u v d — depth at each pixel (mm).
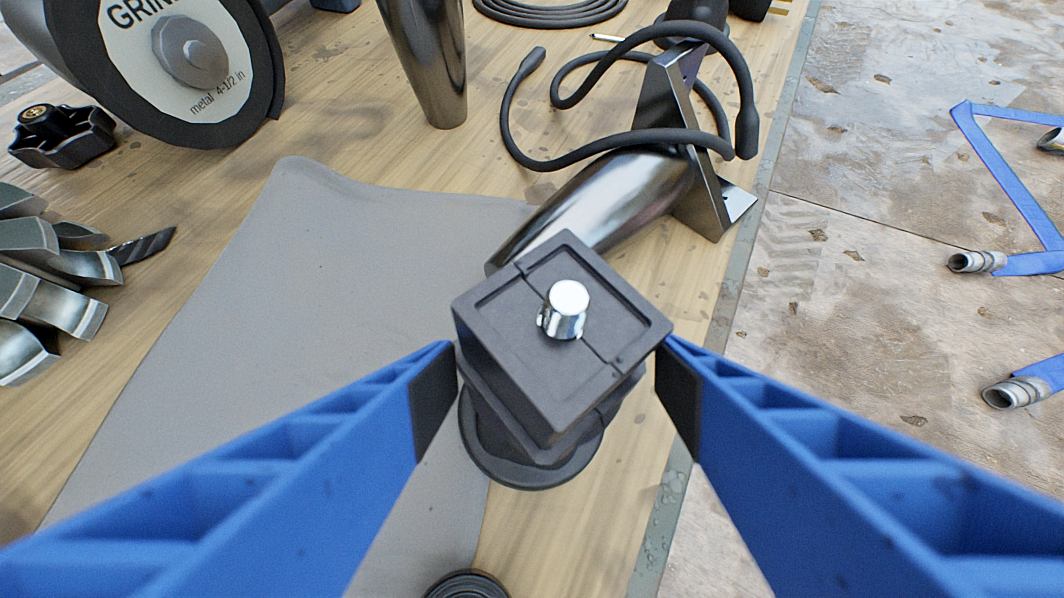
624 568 141
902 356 1088
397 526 148
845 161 1494
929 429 987
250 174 254
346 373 180
